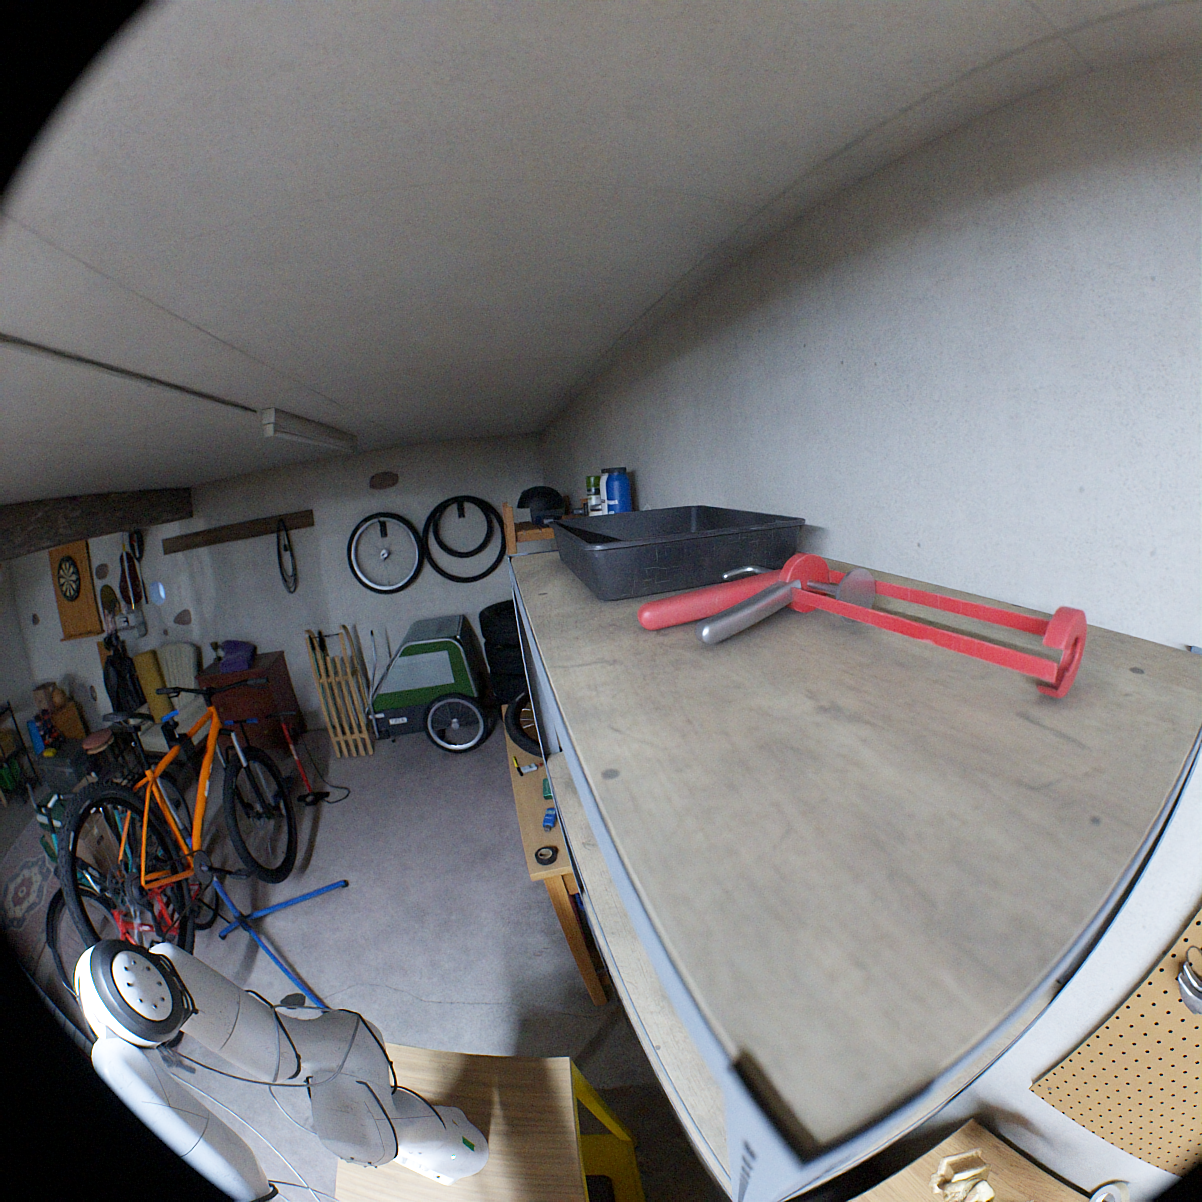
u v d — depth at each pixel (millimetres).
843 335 596
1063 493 358
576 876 1005
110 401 519
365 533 3332
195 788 2070
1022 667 232
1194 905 189
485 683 3843
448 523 3616
